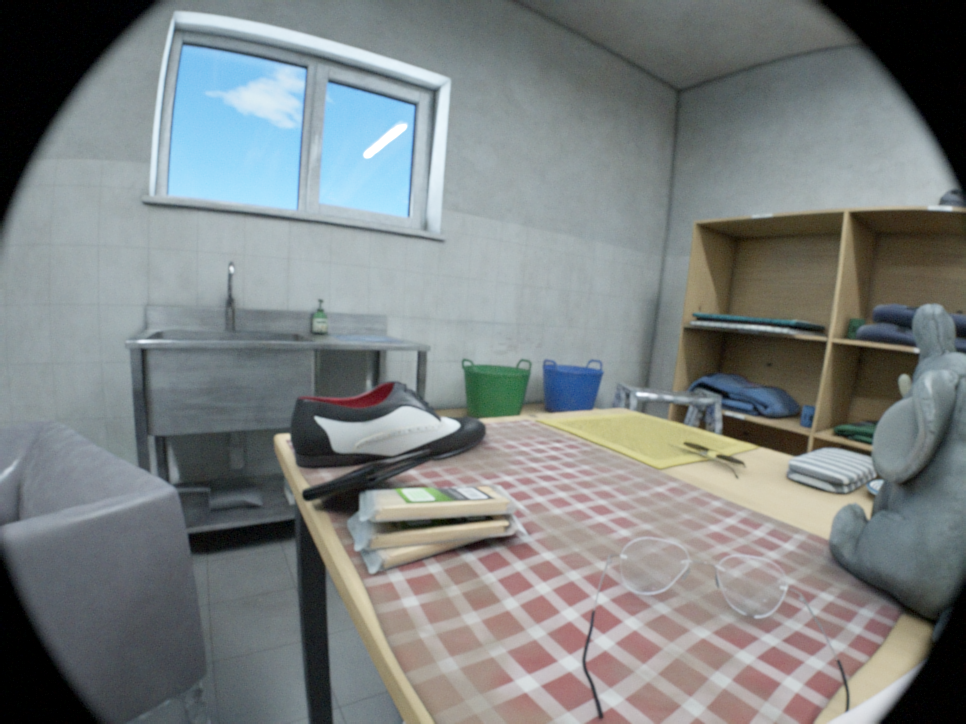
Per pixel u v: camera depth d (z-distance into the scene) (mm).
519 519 463
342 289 2256
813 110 2477
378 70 2260
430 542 375
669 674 260
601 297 3241
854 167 2324
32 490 790
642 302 3491
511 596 333
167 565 726
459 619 303
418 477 556
